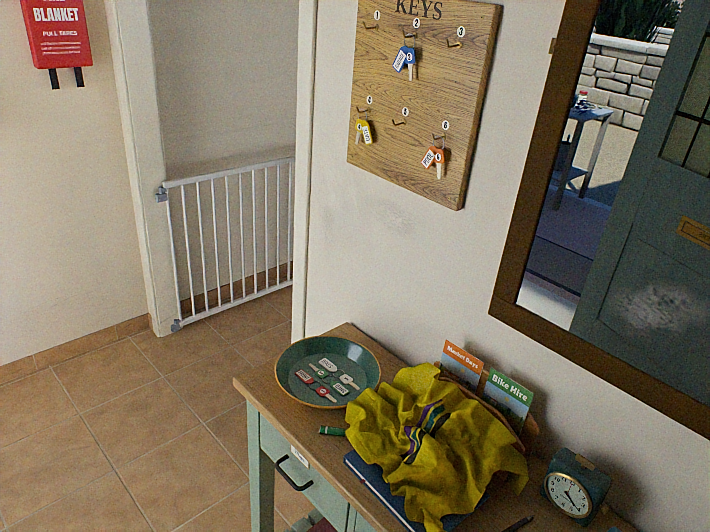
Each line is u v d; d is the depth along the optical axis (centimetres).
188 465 188.7
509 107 84.7
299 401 102.9
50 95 184.1
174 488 180.5
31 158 188.3
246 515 174.2
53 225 203.1
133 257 232.2
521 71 81.5
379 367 113.2
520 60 81.1
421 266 109.7
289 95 252.9
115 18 178.6
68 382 218.1
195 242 251.2
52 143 190.9
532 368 96.8
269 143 256.6
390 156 104.3
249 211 265.7
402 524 86.2
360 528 95.6
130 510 172.3
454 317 107.2
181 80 213.7
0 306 202.2
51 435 194.9
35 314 212.9
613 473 91.0
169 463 188.8
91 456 188.6
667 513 85.8
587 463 85.5
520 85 82.3
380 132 104.3
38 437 193.6
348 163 116.6
